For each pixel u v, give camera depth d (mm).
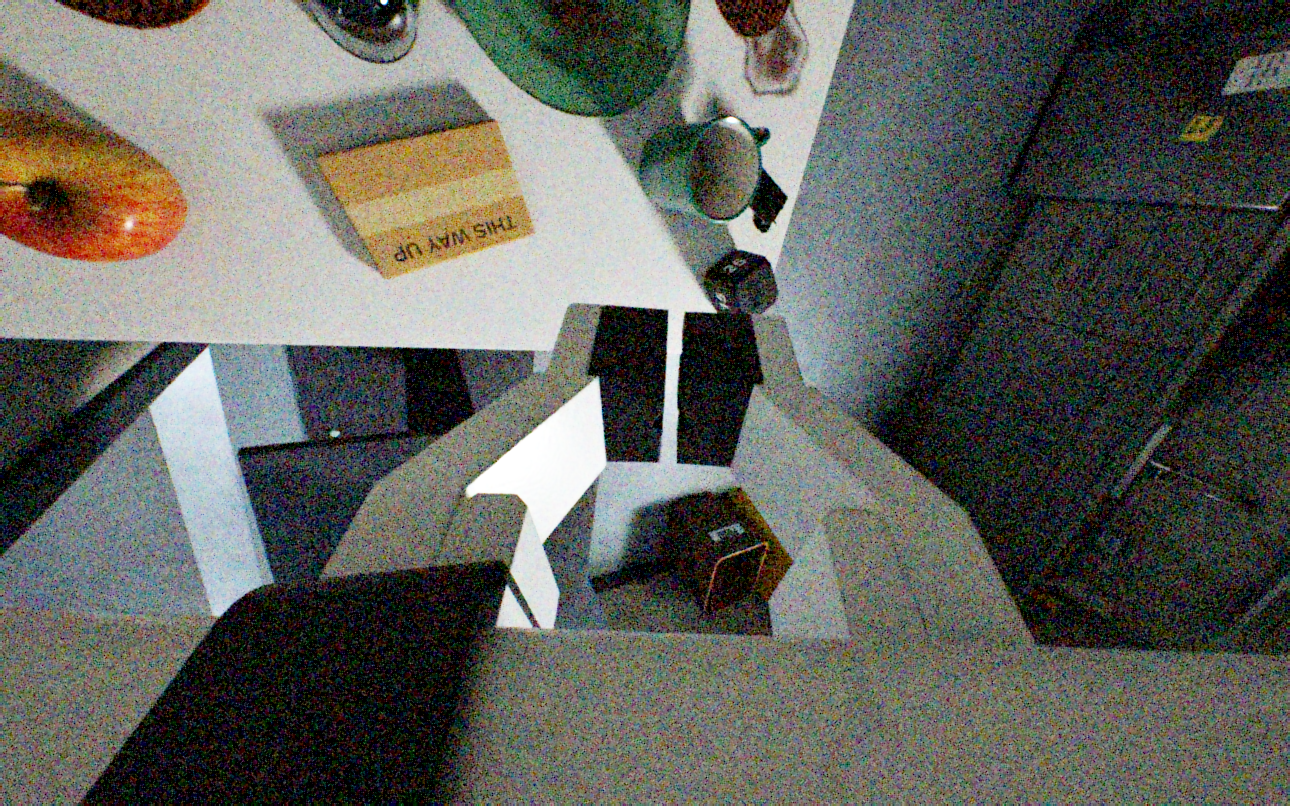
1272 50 1369
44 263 260
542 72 329
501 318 410
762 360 53
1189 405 1868
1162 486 2006
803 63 451
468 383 1135
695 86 406
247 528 1031
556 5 324
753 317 60
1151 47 1586
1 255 251
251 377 910
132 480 886
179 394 862
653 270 469
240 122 275
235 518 1009
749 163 380
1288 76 1346
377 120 306
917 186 1701
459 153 327
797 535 52
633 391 52
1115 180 1678
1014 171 1993
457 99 323
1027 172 1911
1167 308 1602
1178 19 1555
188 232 284
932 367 2384
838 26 453
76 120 226
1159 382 1626
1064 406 1863
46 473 446
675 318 512
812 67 458
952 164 1749
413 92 309
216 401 896
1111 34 1745
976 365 2144
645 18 353
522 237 376
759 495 57
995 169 1912
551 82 335
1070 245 1827
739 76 423
